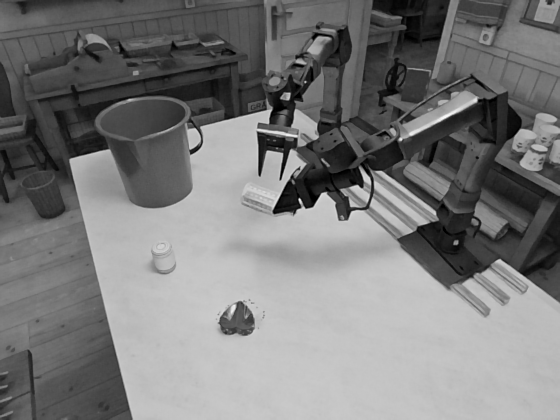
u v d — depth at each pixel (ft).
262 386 2.556
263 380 2.587
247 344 2.796
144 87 8.646
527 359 2.680
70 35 8.875
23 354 3.795
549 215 5.515
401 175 8.553
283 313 2.999
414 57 16.374
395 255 3.464
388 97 7.344
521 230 6.856
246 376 2.610
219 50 9.235
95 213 3.953
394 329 2.880
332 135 2.531
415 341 2.801
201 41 9.763
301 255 3.475
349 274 3.298
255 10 10.629
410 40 18.251
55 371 5.715
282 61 9.610
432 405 2.448
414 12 16.458
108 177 4.452
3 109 8.611
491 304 3.043
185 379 2.596
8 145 8.092
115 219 3.877
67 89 7.669
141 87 8.614
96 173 4.518
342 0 9.462
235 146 4.966
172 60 8.364
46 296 6.790
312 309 3.025
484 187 7.483
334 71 3.830
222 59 8.892
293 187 2.789
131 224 3.817
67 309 6.575
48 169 9.935
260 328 2.898
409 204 3.980
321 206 4.010
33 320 6.406
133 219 3.875
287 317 2.971
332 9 9.440
